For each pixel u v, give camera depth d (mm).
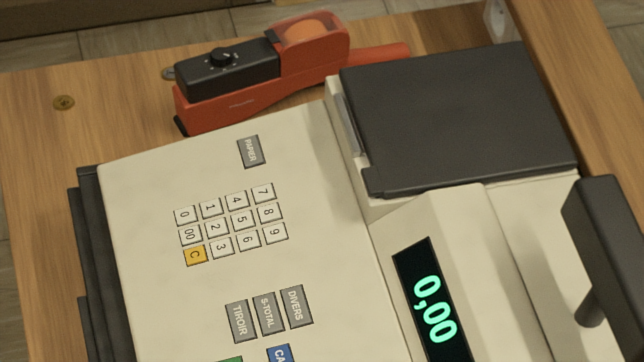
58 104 1170
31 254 1090
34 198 1120
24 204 1117
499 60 908
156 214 948
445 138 874
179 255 926
